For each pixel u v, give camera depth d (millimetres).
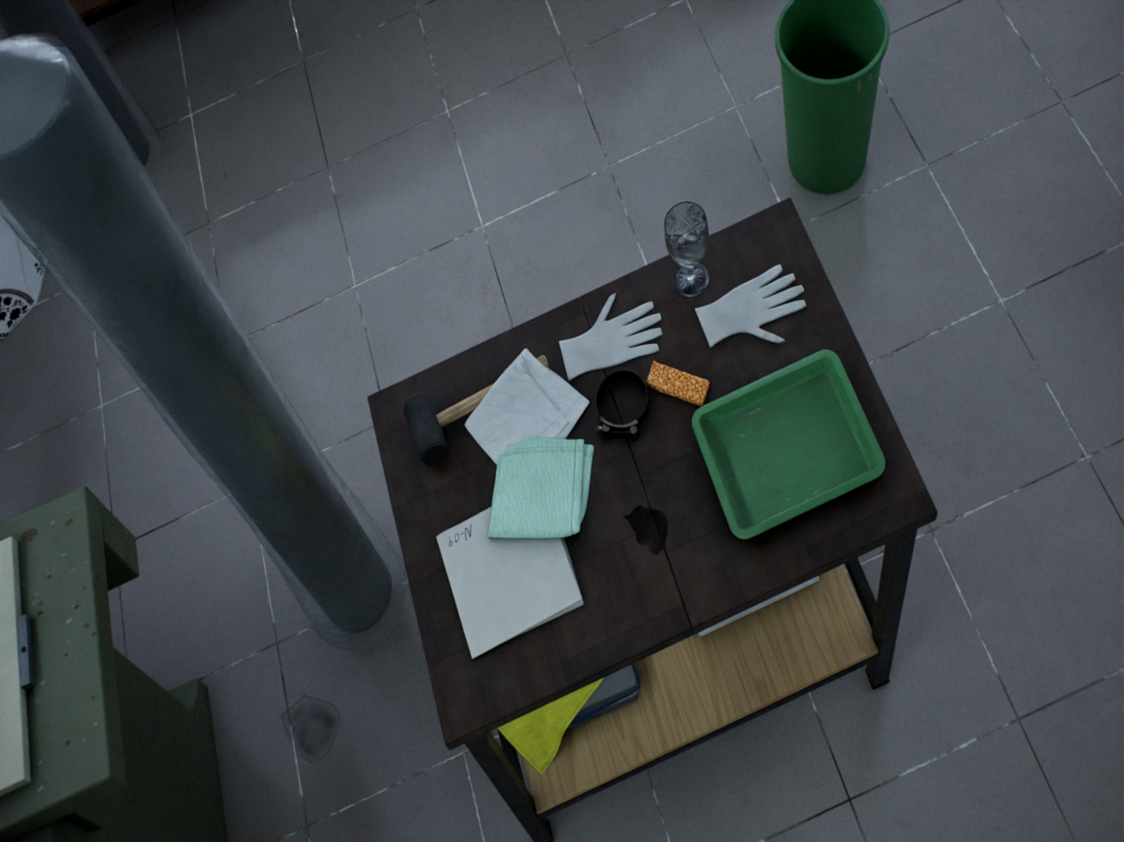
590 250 3370
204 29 4078
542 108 3630
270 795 2870
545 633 2049
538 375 2248
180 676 3052
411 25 3892
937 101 3356
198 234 3684
